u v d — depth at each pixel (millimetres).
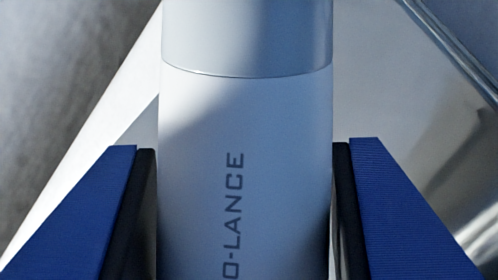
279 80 81
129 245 85
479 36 353
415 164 311
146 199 96
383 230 84
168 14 84
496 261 297
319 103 85
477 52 353
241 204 84
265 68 81
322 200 89
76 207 90
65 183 451
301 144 84
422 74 311
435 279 76
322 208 89
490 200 299
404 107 314
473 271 77
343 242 84
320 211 89
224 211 85
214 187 84
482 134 300
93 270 80
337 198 91
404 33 314
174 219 88
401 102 314
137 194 93
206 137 83
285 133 83
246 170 83
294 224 86
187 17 81
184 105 84
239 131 82
